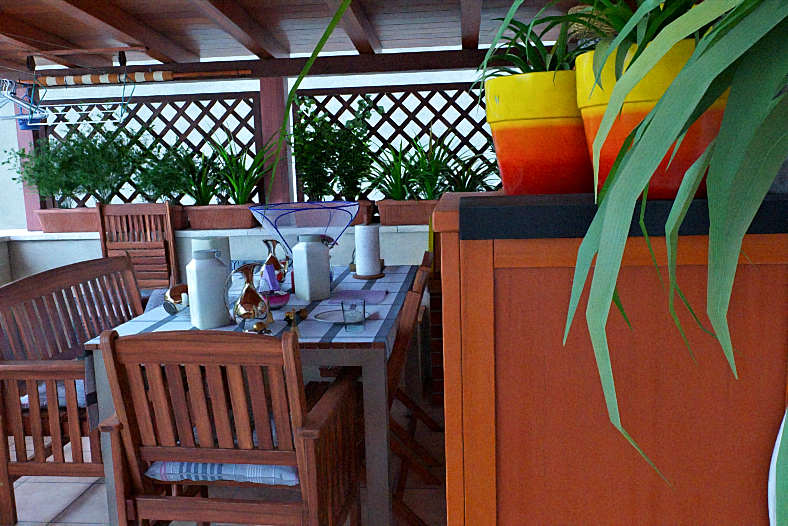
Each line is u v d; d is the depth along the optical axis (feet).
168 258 13.911
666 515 2.462
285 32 13.562
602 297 1.086
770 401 2.367
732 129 1.061
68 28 12.945
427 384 13.378
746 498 2.425
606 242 1.080
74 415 8.232
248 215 13.846
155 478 6.456
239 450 6.171
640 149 1.062
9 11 11.855
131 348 5.942
